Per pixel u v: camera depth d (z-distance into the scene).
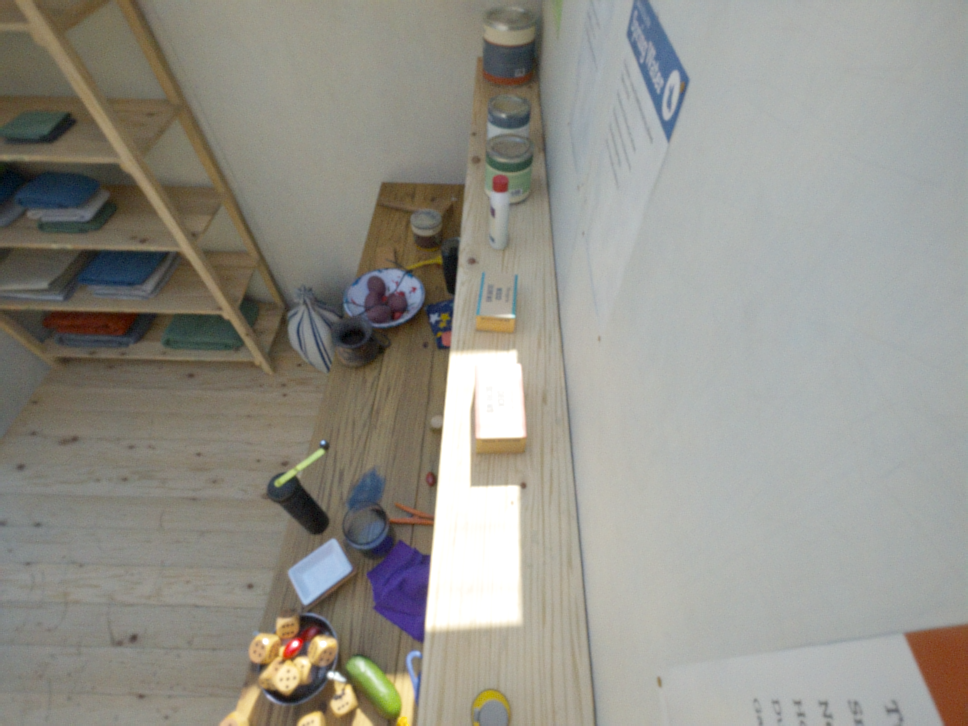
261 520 1.993
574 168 0.756
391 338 1.450
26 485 2.069
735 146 0.251
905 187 0.146
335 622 0.990
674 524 0.319
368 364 1.389
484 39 1.350
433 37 1.514
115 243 1.752
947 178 0.133
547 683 0.537
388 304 1.466
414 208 1.788
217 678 1.662
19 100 1.660
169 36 1.528
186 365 2.465
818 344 0.183
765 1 0.226
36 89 1.674
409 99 1.674
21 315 2.283
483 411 0.686
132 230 1.806
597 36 0.606
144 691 1.637
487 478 0.682
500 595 0.590
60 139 1.512
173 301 2.066
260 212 2.085
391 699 0.879
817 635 0.180
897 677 0.144
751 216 0.233
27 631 1.739
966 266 0.127
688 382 0.302
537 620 0.575
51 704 1.612
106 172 1.939
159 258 2.086
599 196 0.570
